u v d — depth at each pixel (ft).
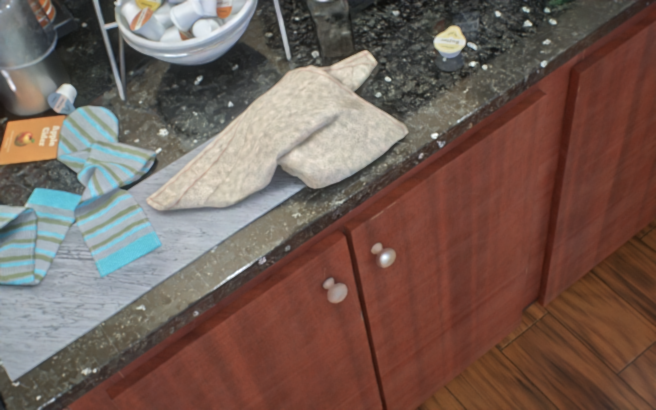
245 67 3.861
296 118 3.369
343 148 3.349
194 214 3.357
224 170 3.438
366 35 3.882
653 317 5.952
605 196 5.193
